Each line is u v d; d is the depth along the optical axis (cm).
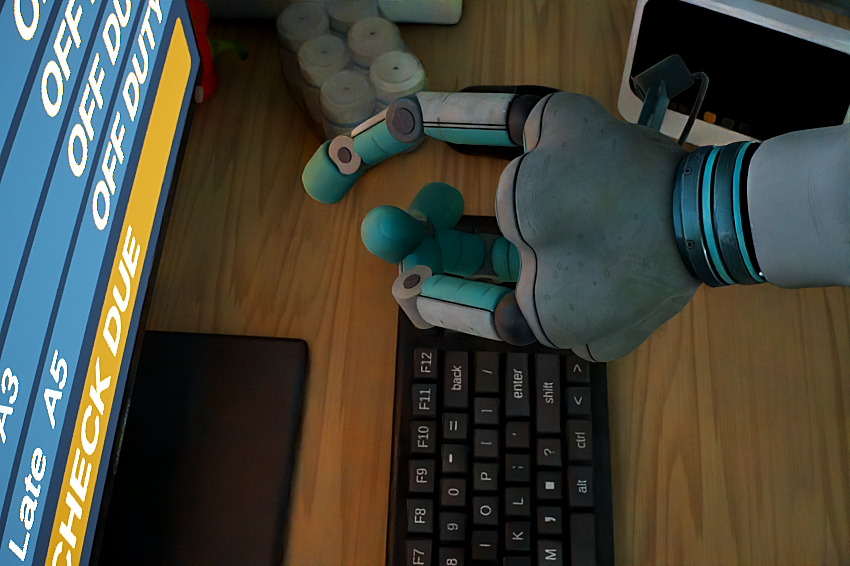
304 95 82.8
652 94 55.8
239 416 72.5
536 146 49.0
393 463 69.8
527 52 89.9
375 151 56.0
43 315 49.6
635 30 79.3
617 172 46.9
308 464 72.1
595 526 67.9
